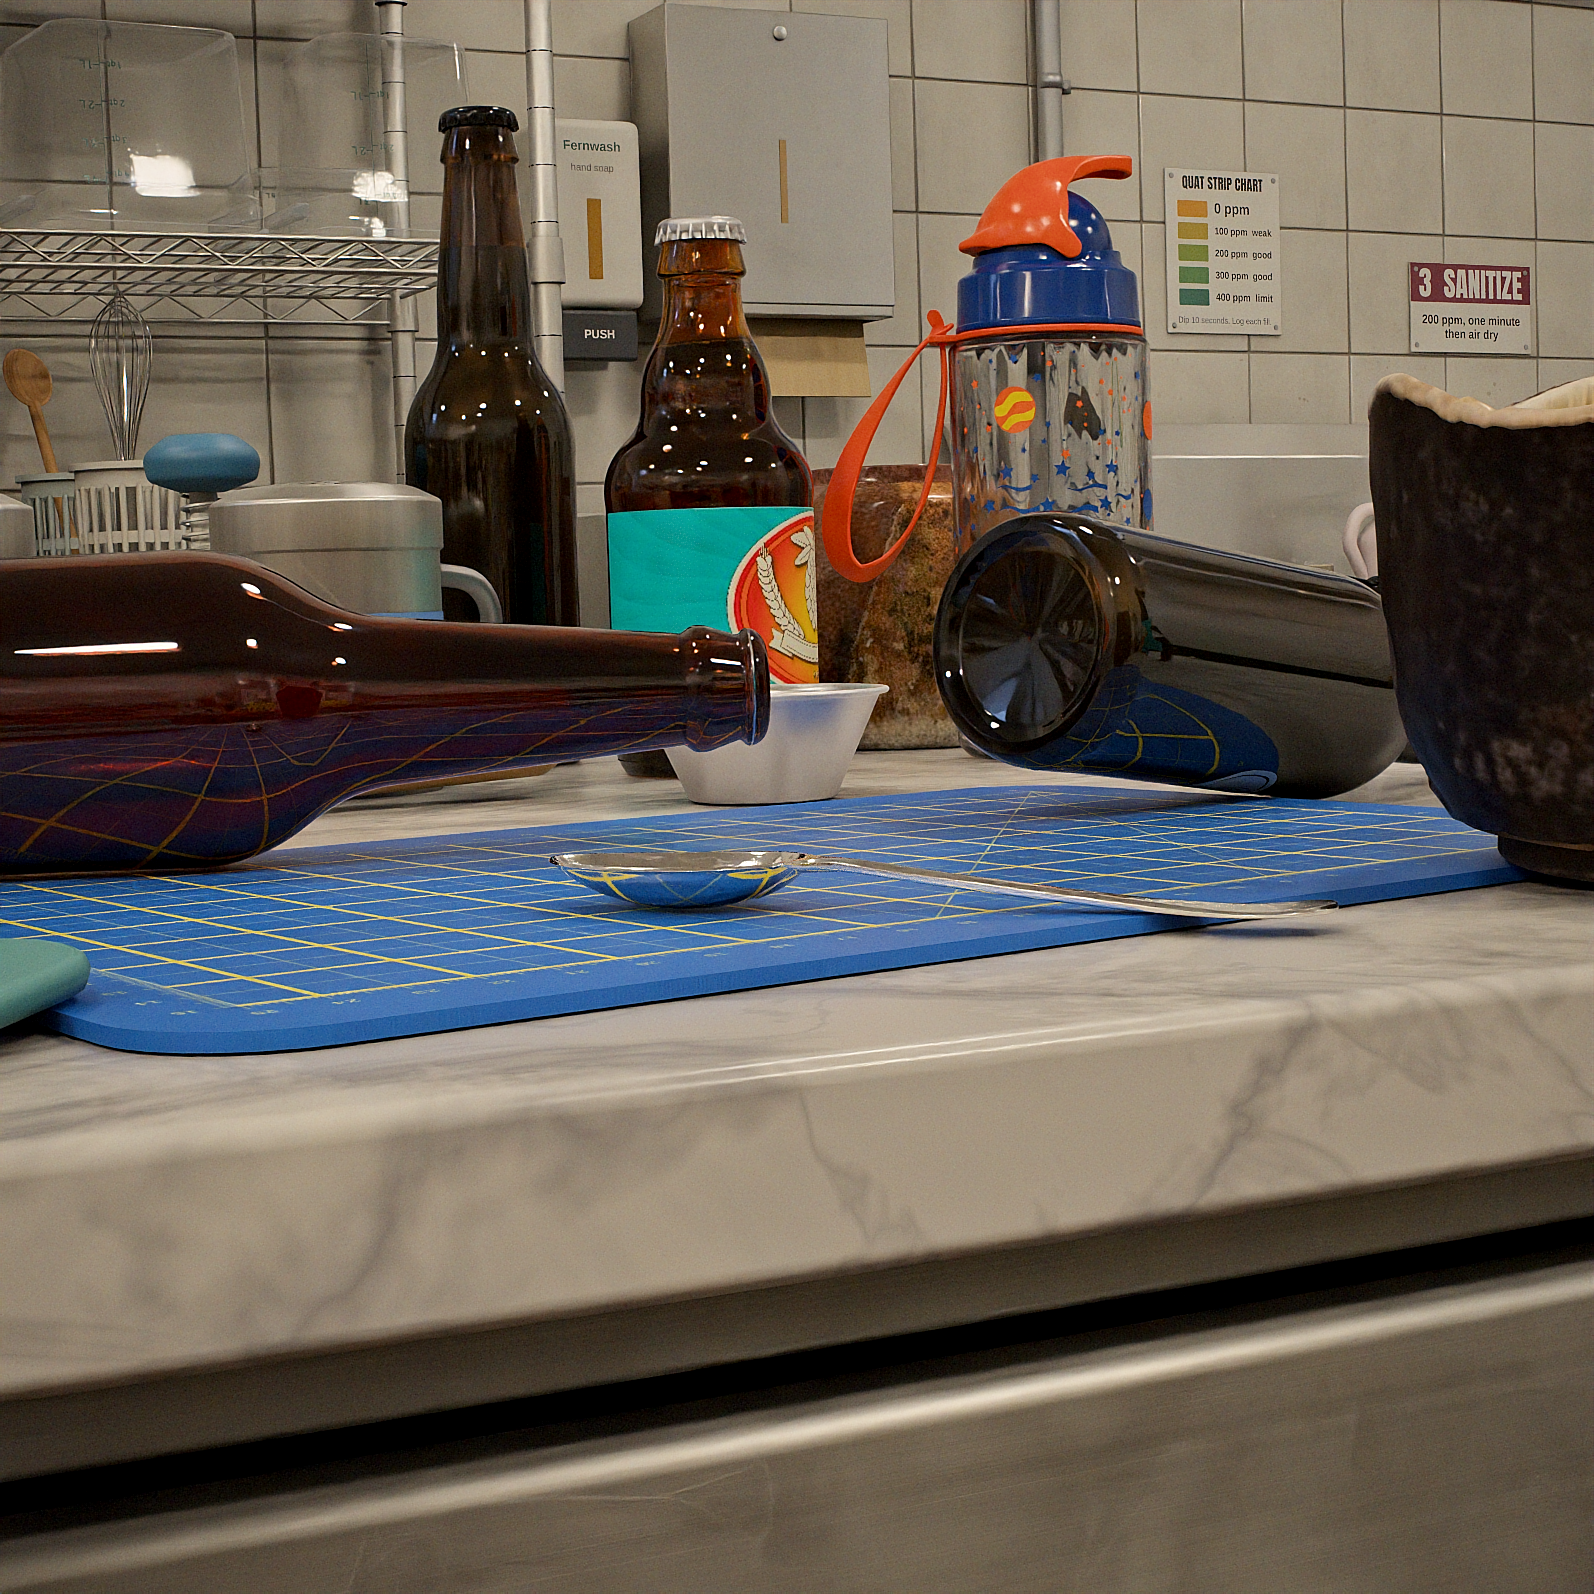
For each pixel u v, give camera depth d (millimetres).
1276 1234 396
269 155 2752
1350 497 3283
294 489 801
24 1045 364
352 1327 313
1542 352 3505
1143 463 880
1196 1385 377
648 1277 330
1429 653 476
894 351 3085
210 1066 344
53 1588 307
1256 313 3297
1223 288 3274
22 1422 317
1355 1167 377
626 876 460
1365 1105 377
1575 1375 408
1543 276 3499
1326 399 3356
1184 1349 378
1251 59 3278
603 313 2819
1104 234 880
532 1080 327
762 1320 359
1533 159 3481
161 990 390
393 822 716
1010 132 3135
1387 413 483
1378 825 589
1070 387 863
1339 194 3347
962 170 3110
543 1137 322
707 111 2851
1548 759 461
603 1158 326
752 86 2872
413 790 817
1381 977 390
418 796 809
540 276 2378
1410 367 3412
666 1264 330
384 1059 345
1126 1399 371
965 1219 349
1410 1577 396
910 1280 369
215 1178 305
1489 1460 401
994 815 644
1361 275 3369
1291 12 3300
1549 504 445
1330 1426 388
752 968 395
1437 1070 382
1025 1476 365
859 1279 365
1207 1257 391
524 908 480
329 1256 311
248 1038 351
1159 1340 382
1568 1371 407
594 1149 325
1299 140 3316
